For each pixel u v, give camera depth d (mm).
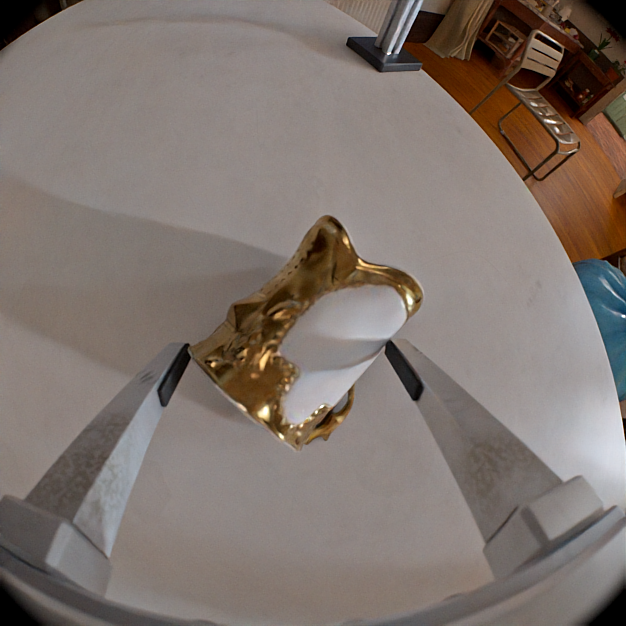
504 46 1489
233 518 128
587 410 183
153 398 76
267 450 139
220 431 137
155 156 161
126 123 163
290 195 170
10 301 125
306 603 120
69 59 171
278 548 128
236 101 181
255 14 219
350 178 180
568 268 209
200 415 137
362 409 152
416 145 199
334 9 246
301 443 100
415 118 208
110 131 160
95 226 146
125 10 202
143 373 84
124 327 139
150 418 73
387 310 103
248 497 132
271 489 135
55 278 135
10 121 145
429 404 80
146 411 71
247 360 92
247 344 94
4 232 130
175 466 129
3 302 123
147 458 127
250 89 186
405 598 129
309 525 134
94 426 57
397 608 126
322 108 192
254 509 131
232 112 178
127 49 182
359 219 175
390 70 217
